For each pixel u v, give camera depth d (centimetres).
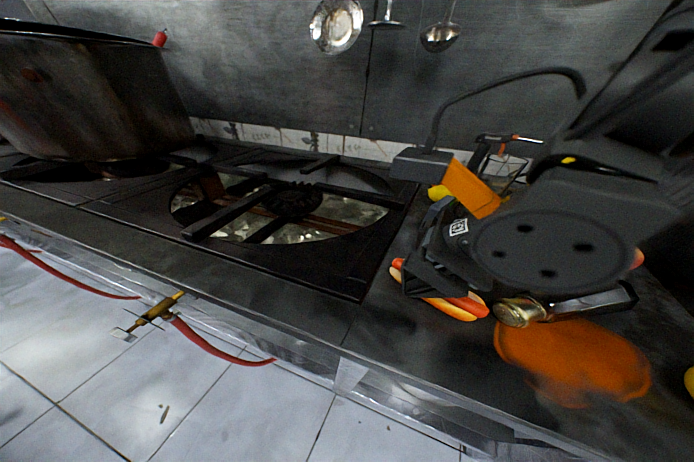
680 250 37.1
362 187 92.2
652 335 26.4
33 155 55.4
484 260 12.9
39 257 105.2
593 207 9.1
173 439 55.1
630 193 9.0
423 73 58.4
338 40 54.1
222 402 61.7
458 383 21.5
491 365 23.0
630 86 11.3
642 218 8.4
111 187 53.6
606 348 24.9
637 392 21.3
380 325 26.2
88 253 87.6
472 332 25.9
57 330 76.6
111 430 56.1
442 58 55.0
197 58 78.3
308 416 59.8
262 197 47.6
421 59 56.6
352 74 64.5
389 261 35.5
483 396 20.7
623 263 9.2
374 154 79.9
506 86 54.4
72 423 56.9
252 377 67.0
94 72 47.1
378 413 61.0
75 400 60.8
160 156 67.2
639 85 10.0
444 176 17.8
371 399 51.2
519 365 23.1
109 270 80.7
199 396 62.6
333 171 91.8
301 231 64.5
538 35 47.0
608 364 23.4
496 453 44.4
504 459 42.0
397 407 50.1
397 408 50.0
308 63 66.7
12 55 40.7
